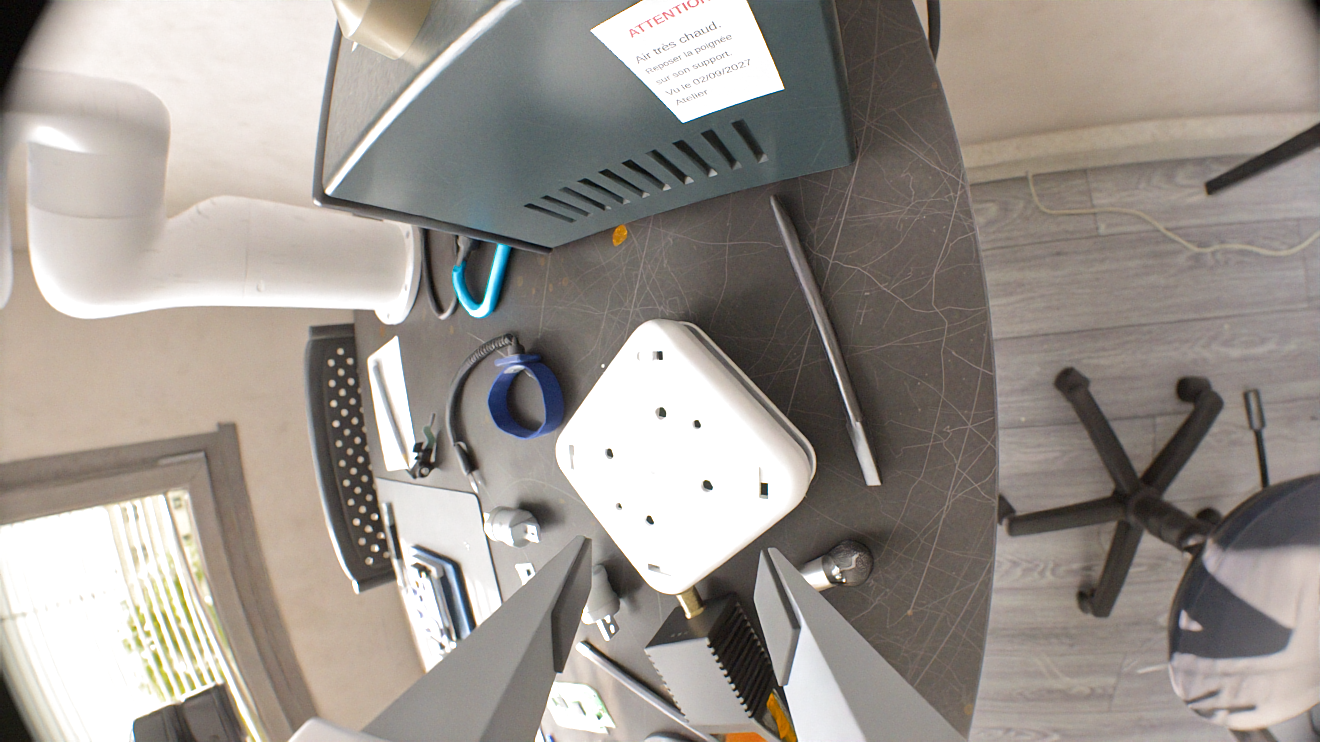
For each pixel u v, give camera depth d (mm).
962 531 155
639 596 248
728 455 169
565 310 256
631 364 189
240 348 620
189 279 188
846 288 173
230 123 289
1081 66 346
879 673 53
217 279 206
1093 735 576
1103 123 463
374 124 95
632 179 160
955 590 157
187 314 523
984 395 148
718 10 73
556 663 70
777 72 96
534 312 271
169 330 492
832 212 173
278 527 655
